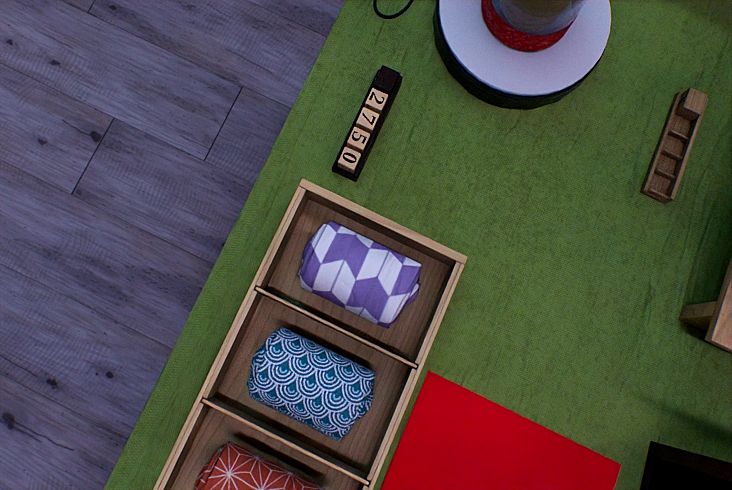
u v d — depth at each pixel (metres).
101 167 1.059
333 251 0.528
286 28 1.121
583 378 0.581
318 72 0.633
